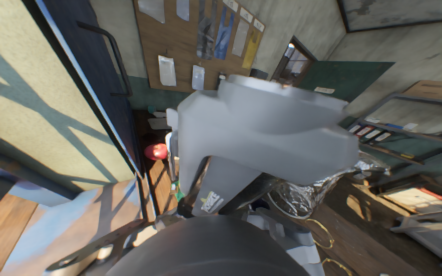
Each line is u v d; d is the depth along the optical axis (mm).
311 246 64
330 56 1835
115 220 219
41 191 187
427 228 1002
